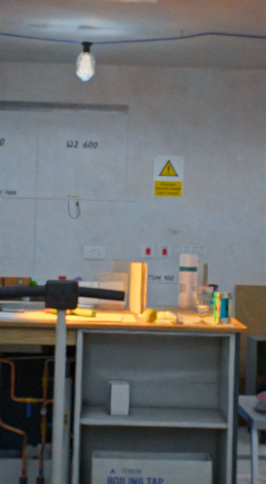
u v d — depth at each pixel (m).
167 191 6.804
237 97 6.804
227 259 6.825
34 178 6.793
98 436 4.218
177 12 5.147
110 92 6.790
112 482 3.937
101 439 4.218
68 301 2.744
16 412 4.932
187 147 6.805
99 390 4.214
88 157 6.796
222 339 4.163
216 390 4.222
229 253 6.824
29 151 6.789
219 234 6.820
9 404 4.931
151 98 6.795
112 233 6.809
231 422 3.902
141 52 6.281
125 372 4.214
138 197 6.807
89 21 5.423
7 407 4.931
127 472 3.939
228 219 6.819
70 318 3.962
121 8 5.093
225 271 6.826
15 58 6.648
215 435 4.225
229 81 6.801
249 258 6.827
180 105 6.799
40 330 3.898
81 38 5.895
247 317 6.778
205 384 4.221
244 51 6.162
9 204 6.794
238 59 6.439
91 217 6.804
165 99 6.796
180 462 3.942
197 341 4.216
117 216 6.807
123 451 4.072
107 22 5.434
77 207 6.801
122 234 6.810
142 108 6.795
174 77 6.794
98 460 3.937
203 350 4.218
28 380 4.930
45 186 6.795
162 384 4.218
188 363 4.218
